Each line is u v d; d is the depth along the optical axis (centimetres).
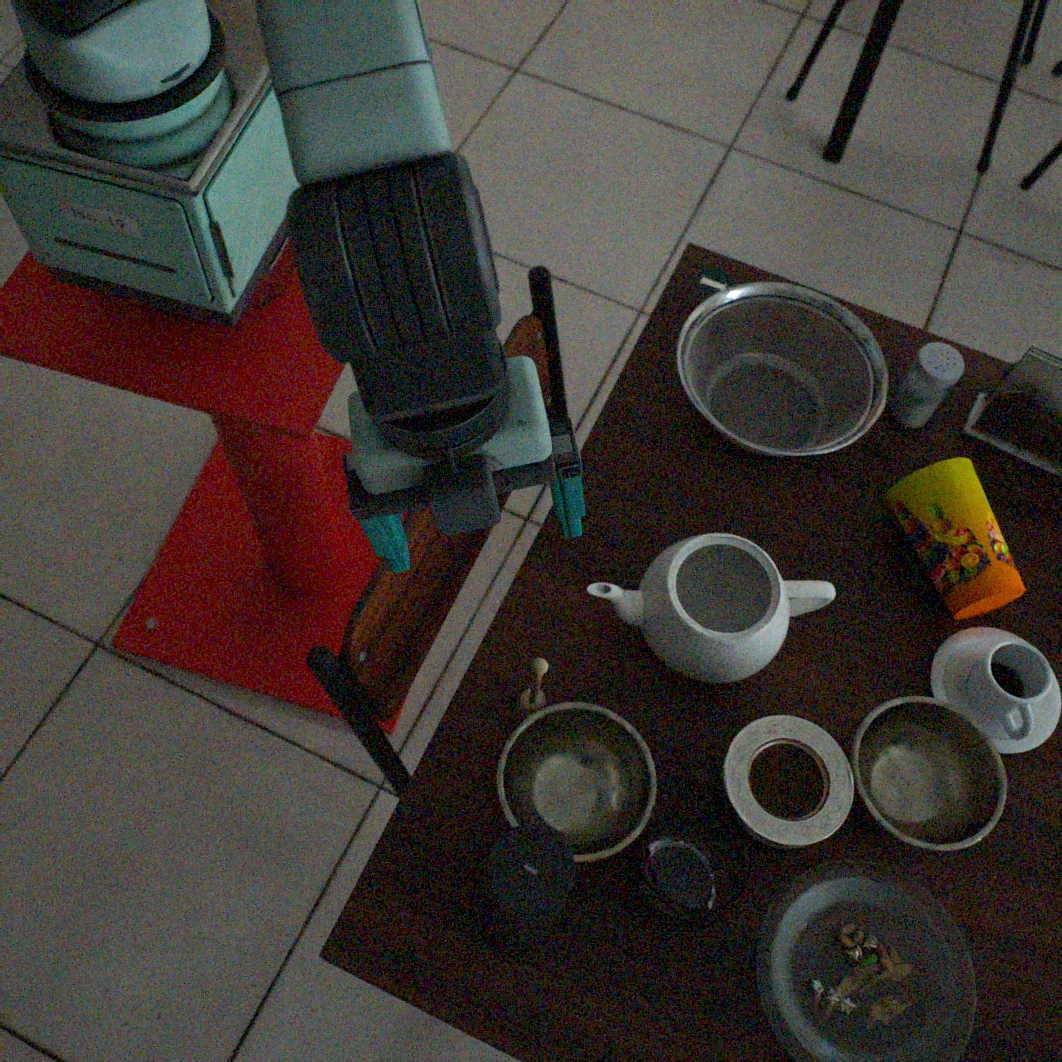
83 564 174.3
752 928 80.6
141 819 155.4
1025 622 93.8
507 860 59.7
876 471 100.6
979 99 238.6
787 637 92.1
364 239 38.5
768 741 77.1
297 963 147.1
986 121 235.2
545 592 93.1
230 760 160.1
